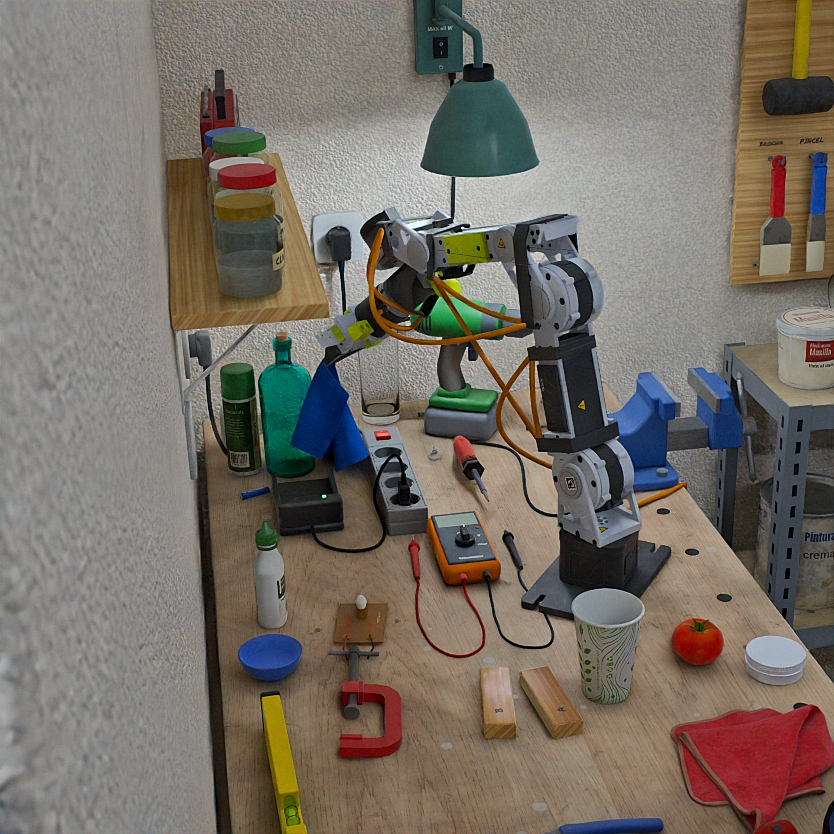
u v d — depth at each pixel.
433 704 1.611
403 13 2.202
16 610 0.272
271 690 1.646
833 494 2.469
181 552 1.191
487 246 1.795
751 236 2.409
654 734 1.548
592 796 1.457
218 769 1.810
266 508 2.065
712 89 2.329
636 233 2.406
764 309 2.500
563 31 2.252
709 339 2.506
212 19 2.160
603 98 2.305
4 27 0.326
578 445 1.760
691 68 2.309
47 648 0.299
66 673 0.328
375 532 1.988
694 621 1.665
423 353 2.429
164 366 1.207
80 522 0.391
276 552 1.746
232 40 2.176
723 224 2.425
